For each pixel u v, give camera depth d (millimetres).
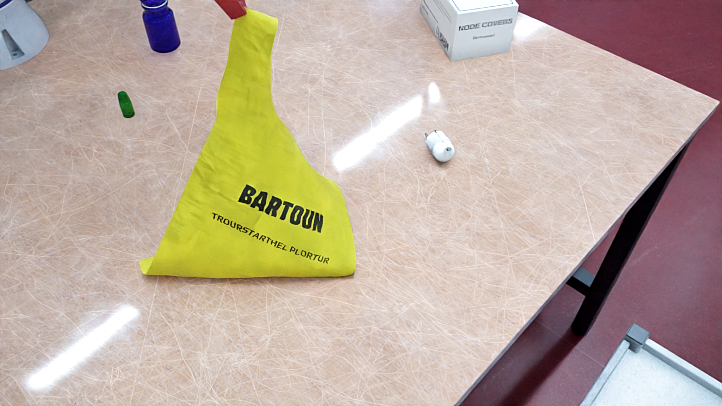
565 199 1039
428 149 1116
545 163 1095
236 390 810
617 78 1260
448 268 943
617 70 1278
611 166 1092
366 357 843
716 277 1982
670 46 2830
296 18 1396
